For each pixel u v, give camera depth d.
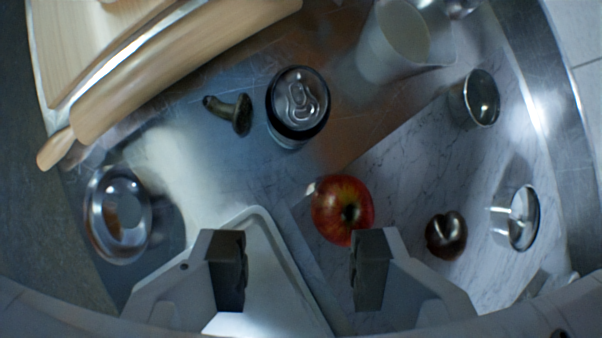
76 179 0.325
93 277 1.159
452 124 0.371
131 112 0.314
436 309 0.062
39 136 1.137
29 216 1.121
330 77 0.357
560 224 0.394
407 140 0.364
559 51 0.291
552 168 0.392
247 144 0.347
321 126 0.261
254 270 0.344
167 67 0.294
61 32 0.307
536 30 0.318
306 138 0.262
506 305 0.378
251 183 0.347
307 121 0.252
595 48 0.234
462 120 0.352
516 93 0.384
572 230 0.379
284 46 0.353
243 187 0.346
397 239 0.089
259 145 0.349
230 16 0.296
